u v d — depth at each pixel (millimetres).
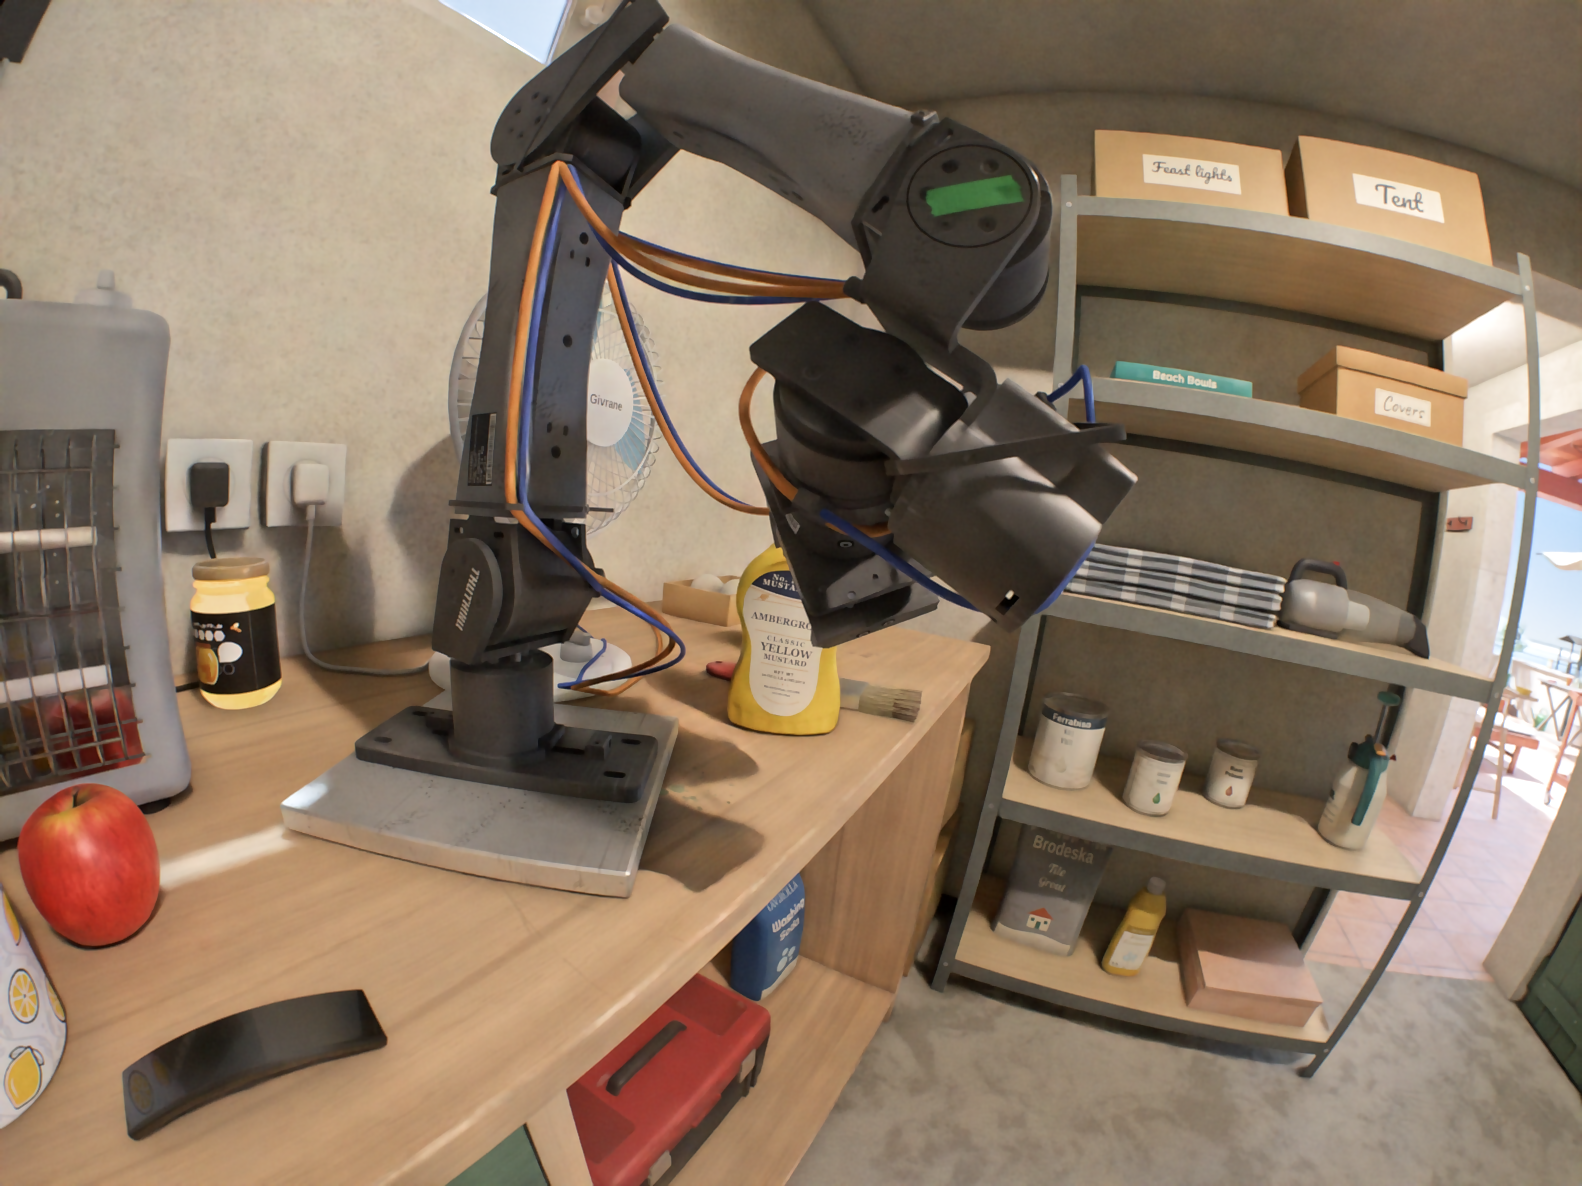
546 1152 166
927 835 956
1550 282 525
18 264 124
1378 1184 406
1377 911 1236
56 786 121
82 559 133
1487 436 1531
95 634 142
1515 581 520
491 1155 137
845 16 942
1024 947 1153
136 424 147
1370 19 423
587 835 255
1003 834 1438
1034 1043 973
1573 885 579
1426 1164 386
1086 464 163
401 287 469
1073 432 158
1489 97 379
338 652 481
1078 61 943
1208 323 1046
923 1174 676
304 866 193
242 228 297
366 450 488
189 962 115
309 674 411
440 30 367
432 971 164
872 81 1194
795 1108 732
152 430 157
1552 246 483
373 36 310
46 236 138
